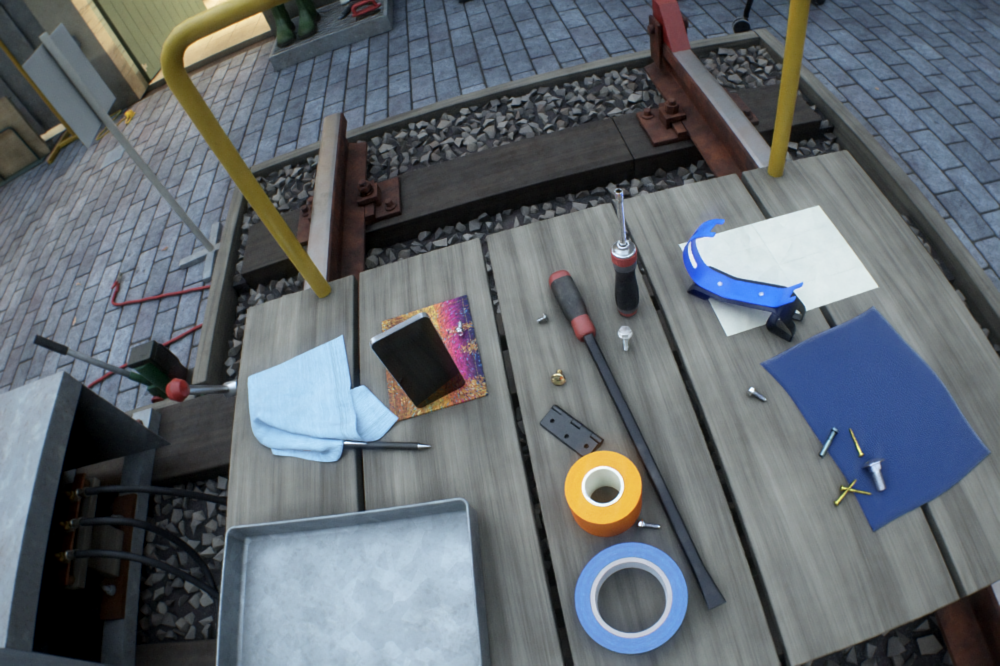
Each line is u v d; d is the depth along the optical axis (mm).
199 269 1878
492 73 2201
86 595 1129
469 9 2624
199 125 619
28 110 2986
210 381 1368
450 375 739
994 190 1424
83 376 1712
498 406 748
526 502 668
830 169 875
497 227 1546
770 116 1520
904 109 1685
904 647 802
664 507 620
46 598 1053
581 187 1561
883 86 1768
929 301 705
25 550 728
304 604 636
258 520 715
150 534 1188
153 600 1085
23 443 846
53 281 2107
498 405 749
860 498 586
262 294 1558
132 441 1178
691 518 620
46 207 2564
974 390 621
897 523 562
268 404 791
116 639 962
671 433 682
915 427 616
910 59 1842
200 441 1257
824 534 576
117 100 2988
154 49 3174
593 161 1530
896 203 1318
